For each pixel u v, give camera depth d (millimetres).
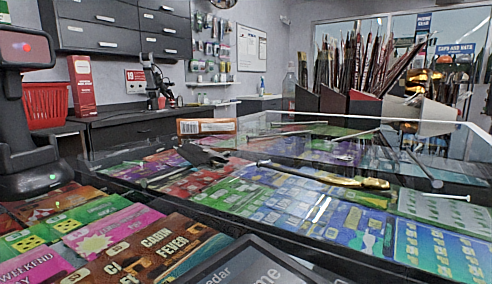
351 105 981
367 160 544
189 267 238
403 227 308
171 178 476
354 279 235
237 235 300
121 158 590
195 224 316
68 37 1597
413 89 1468
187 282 116
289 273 125
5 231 310
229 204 368
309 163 513
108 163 565
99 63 1970
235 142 742
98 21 1737
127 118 1729
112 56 2050
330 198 386
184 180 457
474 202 387
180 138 696
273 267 128
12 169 300
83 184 476
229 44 3308
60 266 247
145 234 290
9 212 382
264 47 4052
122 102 2170
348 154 595
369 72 1041
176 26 2311
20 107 321
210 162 401
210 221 318
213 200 376
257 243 145
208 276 120
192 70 2723
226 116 3457
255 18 3783
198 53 2853
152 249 267
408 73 1482
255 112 3477
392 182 441
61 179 332
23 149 322
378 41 1005
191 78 2808
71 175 350
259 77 4082
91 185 460
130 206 358
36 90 1287
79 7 1629
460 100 941
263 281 120
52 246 283
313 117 1026
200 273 121
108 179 455
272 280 121
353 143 698
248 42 3677
